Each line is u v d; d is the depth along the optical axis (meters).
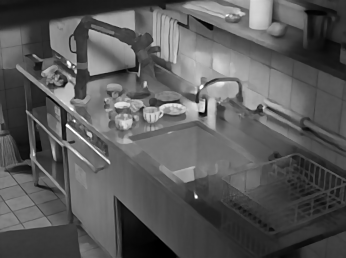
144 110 3.518
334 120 2.864
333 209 2.721
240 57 3.339
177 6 3.286
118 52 4.117
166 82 3.968
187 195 2.850
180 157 3.570
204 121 3.526
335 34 2.759
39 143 5.251
